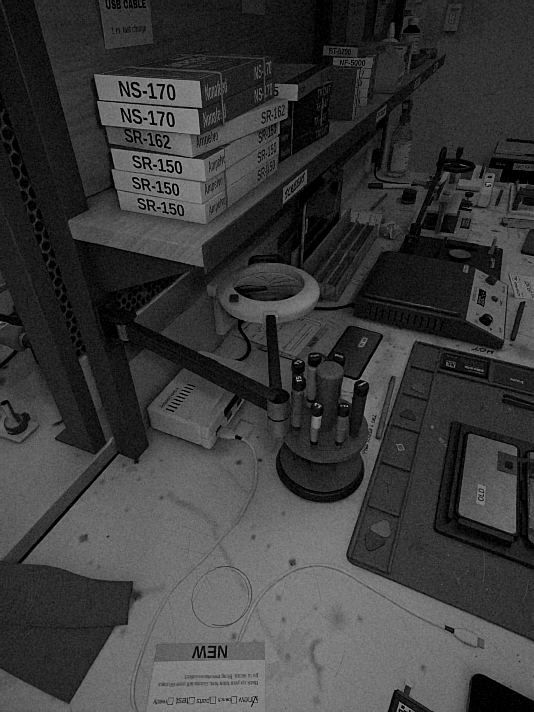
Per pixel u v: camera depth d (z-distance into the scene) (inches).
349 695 16.44
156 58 19.59
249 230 17.03
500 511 21.39
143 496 22.82
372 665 17.15
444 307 32.57
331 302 37.16
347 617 18.43
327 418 21.39
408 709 16.02
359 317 35.43
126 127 14.83
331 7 33.58
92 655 17.39
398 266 37.50
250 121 17.00
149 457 24.73
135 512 22.13
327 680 16.78
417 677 16.87
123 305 24.14
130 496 22.83
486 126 108.91
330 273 40.21
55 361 20.86
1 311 34.37
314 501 22.42
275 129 19.51
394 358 31.42
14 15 12.87
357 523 21.34
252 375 28.08
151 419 25.59
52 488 23.23
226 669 16.92
